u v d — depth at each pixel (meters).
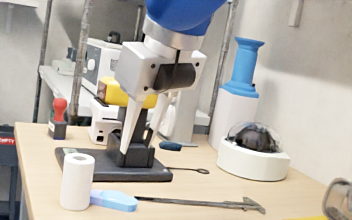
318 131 0.953
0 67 1.922
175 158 0.904
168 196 0.673
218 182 0.792
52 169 0.693
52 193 0.596
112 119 0.916
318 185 0.890
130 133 0.520
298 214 0.693
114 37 2.150
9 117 1.999
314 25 0.991
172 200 0.653
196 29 0.444
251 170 0.837
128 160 0.718
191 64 0.495
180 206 0.640
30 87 2.012
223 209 0.659
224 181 0.805
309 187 0.864
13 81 1.966
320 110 0.953
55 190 0.609
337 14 0.923
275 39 1.128
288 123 1.052
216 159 0.958
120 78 0.471
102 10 2.085
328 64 0.940
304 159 0.987
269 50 1.149
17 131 0.879
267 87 1.145
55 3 1.968
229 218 0.627
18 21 1.909
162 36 0.443
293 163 1.022
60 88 1.325
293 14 1.038
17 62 1.954
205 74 1.474
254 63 1.025
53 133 0.866
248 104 1.012
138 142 0.751
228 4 1.265
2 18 1.871
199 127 1.482
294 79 1.045
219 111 1.054
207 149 1.038
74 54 1.742
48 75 1.583
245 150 0.841
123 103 0.700
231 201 0.690
